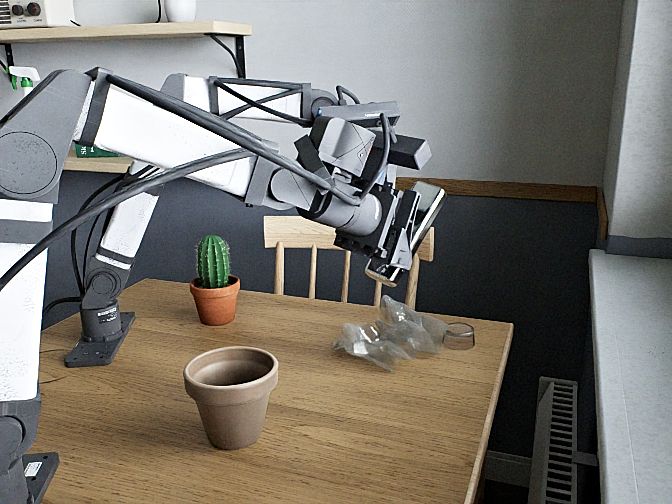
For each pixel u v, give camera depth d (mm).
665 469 552
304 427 801
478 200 1628
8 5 1829
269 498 671
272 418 823
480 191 1610
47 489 690
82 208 1050
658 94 1068
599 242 1419
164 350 1025
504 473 1814
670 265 1099
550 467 924
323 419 819
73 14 1874
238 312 1178
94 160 1820
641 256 1151
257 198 655
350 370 949
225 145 633
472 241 1665
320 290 1871
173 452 753
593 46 1435
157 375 942
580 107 1481
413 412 832
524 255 1626
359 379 921
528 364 1707
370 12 1590
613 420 628
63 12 1837
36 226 561
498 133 1563
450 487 684
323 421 814
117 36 1671
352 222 746
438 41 1551
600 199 1375
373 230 782
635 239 1146
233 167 640
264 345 1038
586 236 1559
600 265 1103
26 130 528
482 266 1674
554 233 1584
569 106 1488
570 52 1455
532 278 1636
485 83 1540
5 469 595
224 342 1051
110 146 582
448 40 1542
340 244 843
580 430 1467
